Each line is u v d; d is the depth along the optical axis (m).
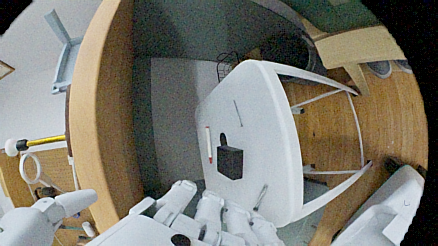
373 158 0.281
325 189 0.462
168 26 0.407
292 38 0.383
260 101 0.164
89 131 0.137
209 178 0.351
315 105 0.566
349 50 0.090
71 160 0.558
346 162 0.429
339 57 0.118
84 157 0.137
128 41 0.343
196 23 0.402
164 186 0.764
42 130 0.520
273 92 0.144
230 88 0.218
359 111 0.332
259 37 0.485
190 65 0.794
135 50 0.563
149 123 0.706
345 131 0.426
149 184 0.733
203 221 0.058
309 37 0.371
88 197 0.065
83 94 0.129
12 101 0.355
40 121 0.507
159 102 0.762
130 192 0.305
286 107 0.145
